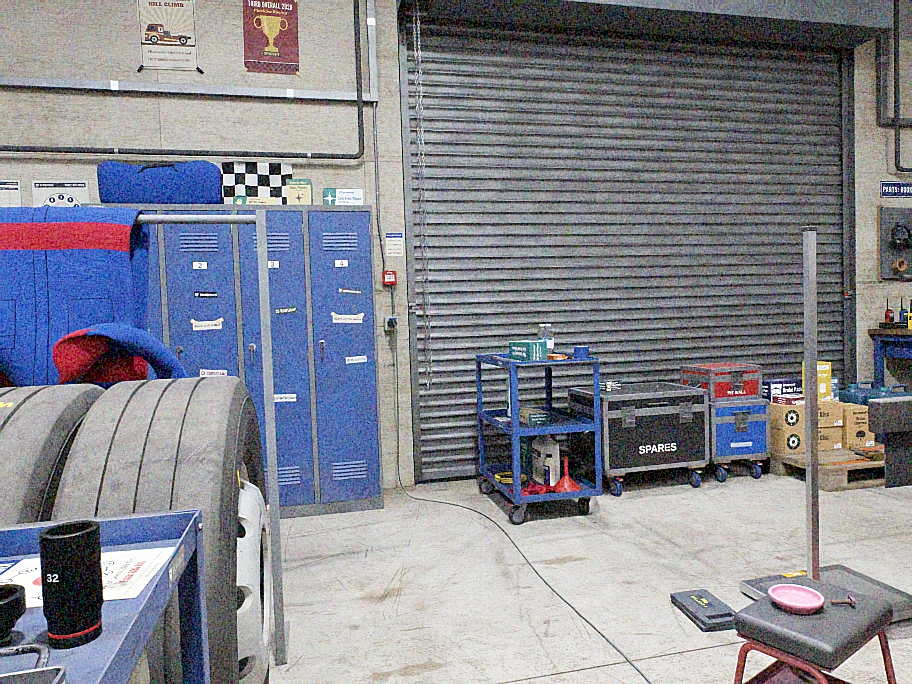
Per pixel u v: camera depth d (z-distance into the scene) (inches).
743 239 194.33
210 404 52.18
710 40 189.55
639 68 184.57
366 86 163.67
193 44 153.66
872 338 202.39
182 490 45.21
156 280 137.47
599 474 137.39
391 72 165.01
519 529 132.87
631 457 153.67
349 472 148.33
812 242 77.03
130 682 30.79
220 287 140.51
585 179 181.26
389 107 165.18
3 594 23.77
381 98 164.64
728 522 132.87
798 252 198.38
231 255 140.82
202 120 154.93
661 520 135.53
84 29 148.42
